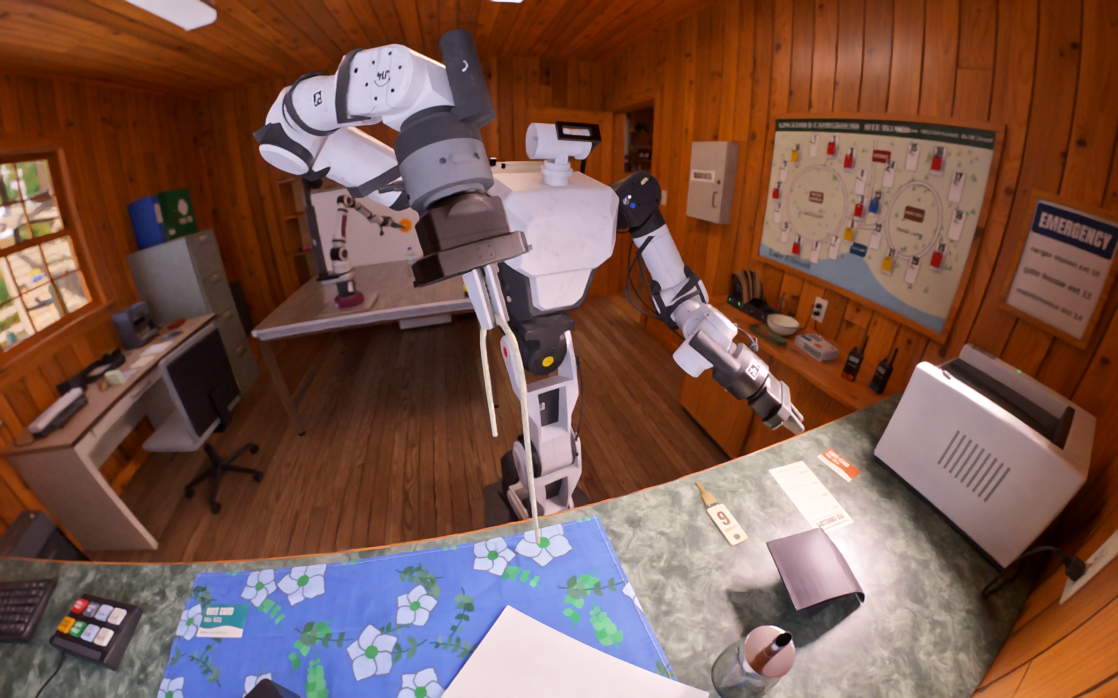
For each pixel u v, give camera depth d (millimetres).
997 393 483
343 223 1697
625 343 3151
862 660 311
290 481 1654
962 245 861
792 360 1346
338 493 1629
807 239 1549
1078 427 319
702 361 641
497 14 1927
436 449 1970
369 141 458
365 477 1745
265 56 1751
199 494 1453
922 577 390
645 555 495
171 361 1065
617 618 410
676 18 1935
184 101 1894
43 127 659
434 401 2375
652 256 835
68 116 808
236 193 2605
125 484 1354
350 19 1615
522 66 2981
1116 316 408
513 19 2034
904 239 1078
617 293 4285
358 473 1764
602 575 467
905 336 1158
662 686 325
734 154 1867
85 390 1033
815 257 1526
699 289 837
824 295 1531
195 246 1785
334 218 2477
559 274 727
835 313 1486
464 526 1532
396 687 311
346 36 1855
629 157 7938
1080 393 530
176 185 2010
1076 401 542
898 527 481
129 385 1119
